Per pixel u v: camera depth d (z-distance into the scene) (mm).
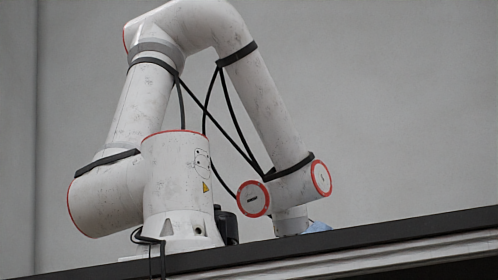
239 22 1802
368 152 2811
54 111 3169
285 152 1845
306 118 2908
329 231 1342
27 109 3119
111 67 3175
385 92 2871
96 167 1598
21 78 3116
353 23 2991
